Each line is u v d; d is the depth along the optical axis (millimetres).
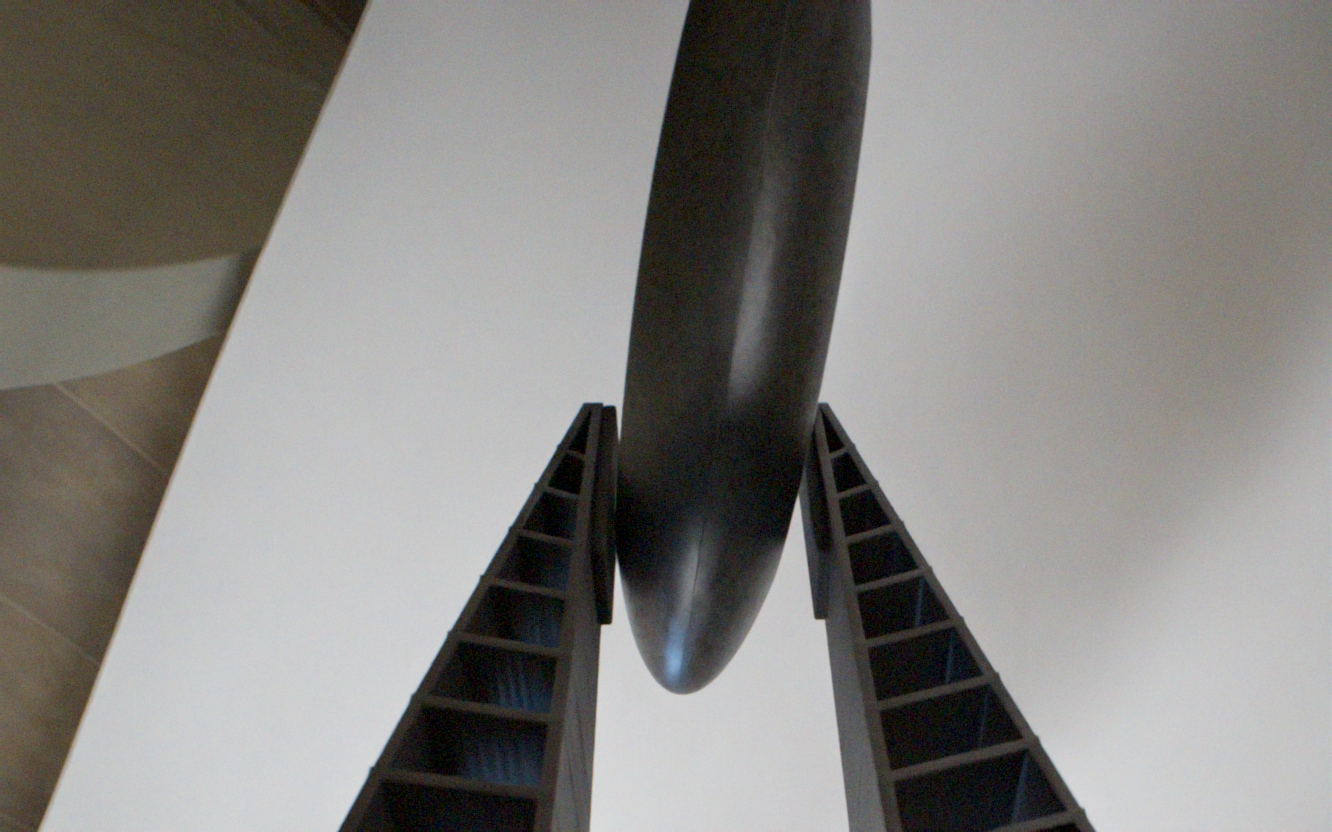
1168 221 310
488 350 298
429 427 304
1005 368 320
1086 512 341
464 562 320
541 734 106
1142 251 313
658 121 282
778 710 351
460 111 274
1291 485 347
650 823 360
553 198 286
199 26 634
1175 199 308
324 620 320
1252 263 318
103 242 336
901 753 115
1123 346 322
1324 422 340
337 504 308
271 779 336
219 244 404
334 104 268
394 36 264
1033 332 317
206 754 329
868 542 134
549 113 278
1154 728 373
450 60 268
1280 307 324
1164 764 379
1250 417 336
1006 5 282
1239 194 309
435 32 265
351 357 293
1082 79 292
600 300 298
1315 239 317
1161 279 316
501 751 108
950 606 124
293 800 340
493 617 123
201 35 622
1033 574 346
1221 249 315
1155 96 296
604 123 281
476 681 116
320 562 313
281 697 326
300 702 328
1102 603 353
